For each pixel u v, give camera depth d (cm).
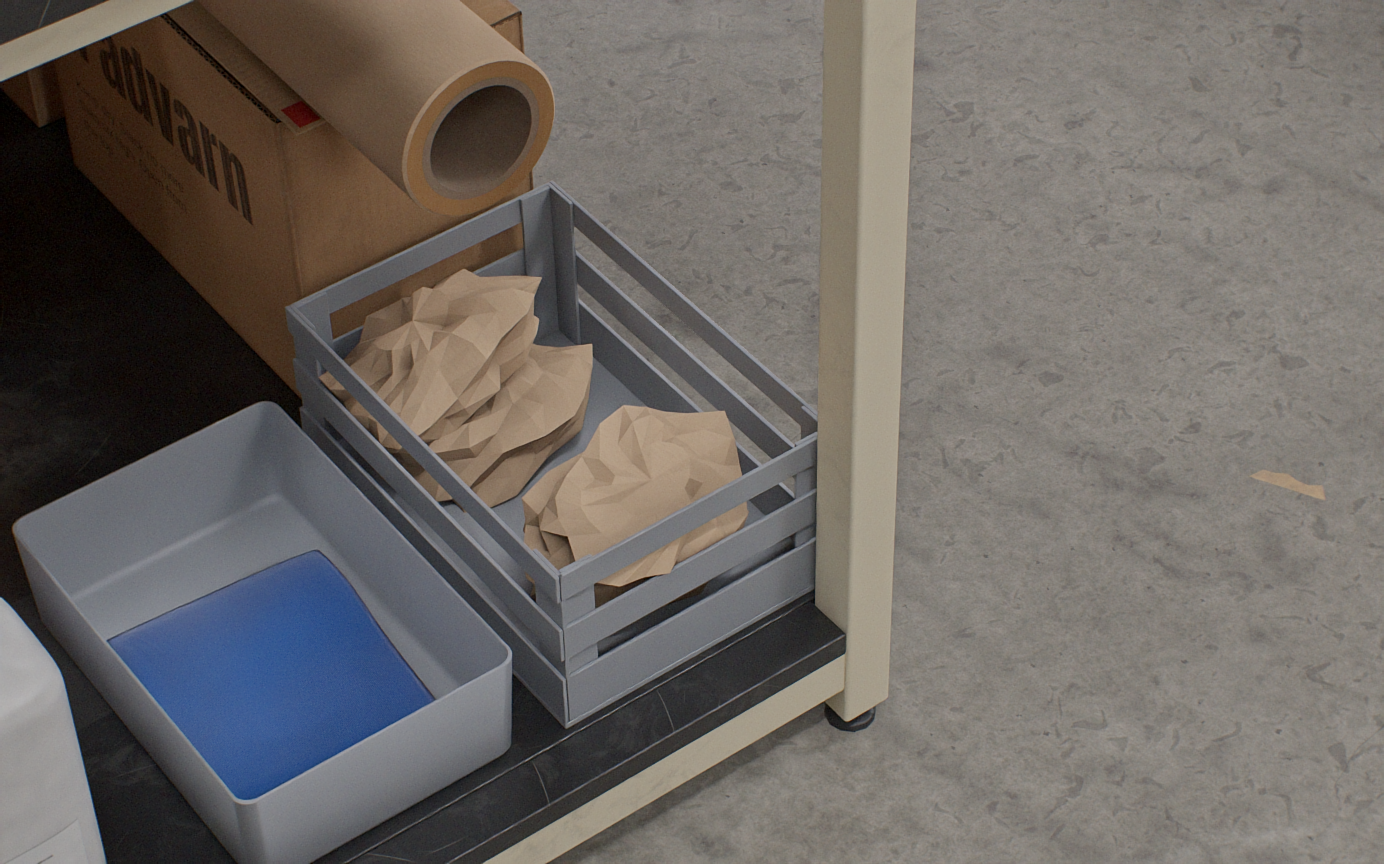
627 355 219.1
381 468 206.4
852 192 179.4
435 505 201.1
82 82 231.9
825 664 205.0
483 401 207.7
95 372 224.9
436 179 193.3
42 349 226.9
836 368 190.2
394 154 189.9
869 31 171.0
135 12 139.2
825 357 190.7
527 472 213.2
